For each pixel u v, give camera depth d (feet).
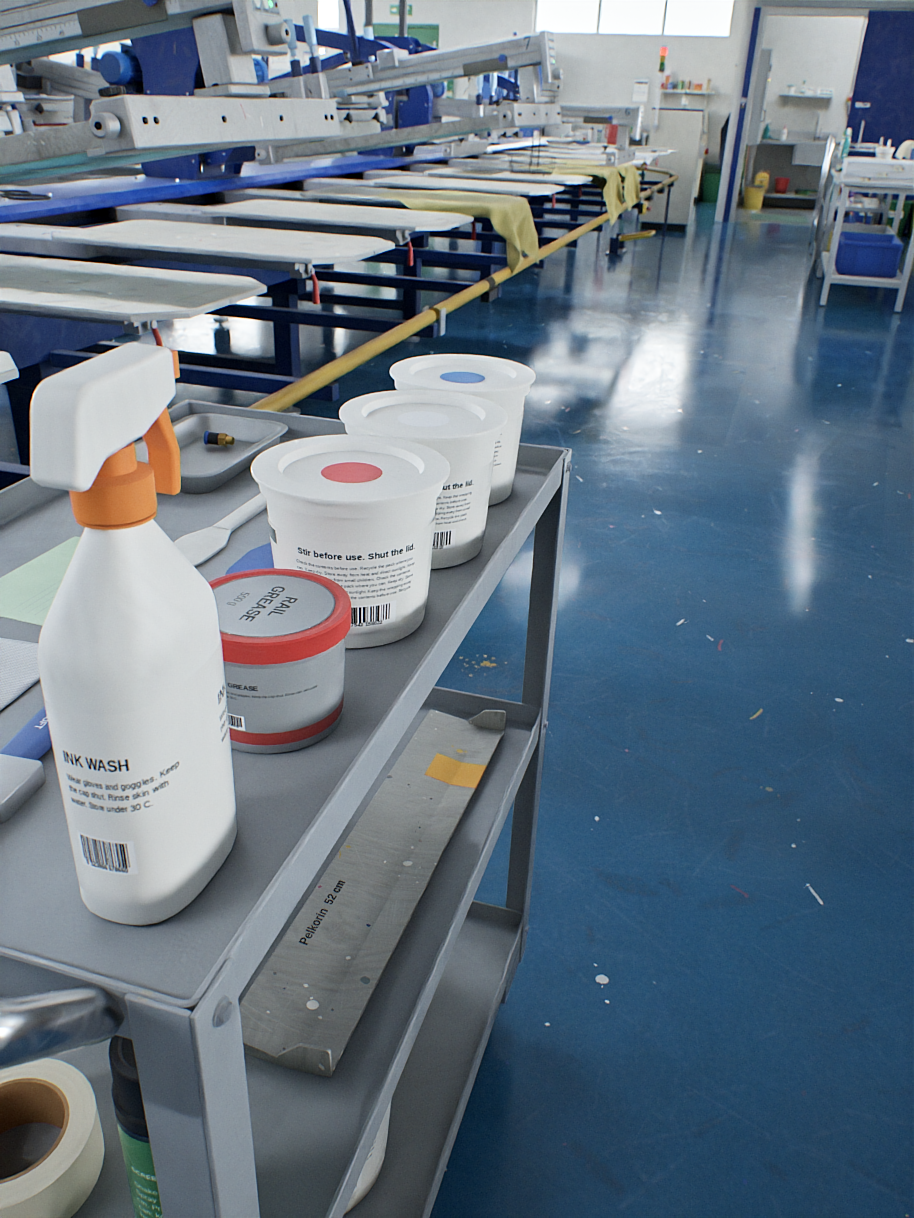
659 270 26.880
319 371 7.625
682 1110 4.448
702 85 44.874
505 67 12.061
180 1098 1.427
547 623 3.902
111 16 5.599
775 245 32.722
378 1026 2.763
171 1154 1.502
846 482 12.061
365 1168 3.382
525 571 9.459
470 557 2.883
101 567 1.367
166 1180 1.540
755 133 38.547
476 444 2.665
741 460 12.668
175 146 5.120
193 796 1.562
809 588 9.351
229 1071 1.475
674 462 12.501
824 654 8.226
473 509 2.789
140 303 6.099
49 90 13.869
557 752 6.854
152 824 1.497
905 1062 4.716
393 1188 3.519
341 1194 2.253
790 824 6.254
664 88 45.534
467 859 3.381
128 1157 1.996
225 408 3.889
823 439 13.605
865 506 11.350
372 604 2.344
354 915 3.089
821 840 6.128
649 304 22.274
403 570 2.343
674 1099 4.496
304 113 6.444
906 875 5.874
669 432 13.636
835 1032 4.855
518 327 19.522
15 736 1.974
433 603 2.642
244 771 1.963
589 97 46.833
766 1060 4.698
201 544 2.893
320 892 3.147
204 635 1.510
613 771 6.683
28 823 1.803
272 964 2.880
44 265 7.216
